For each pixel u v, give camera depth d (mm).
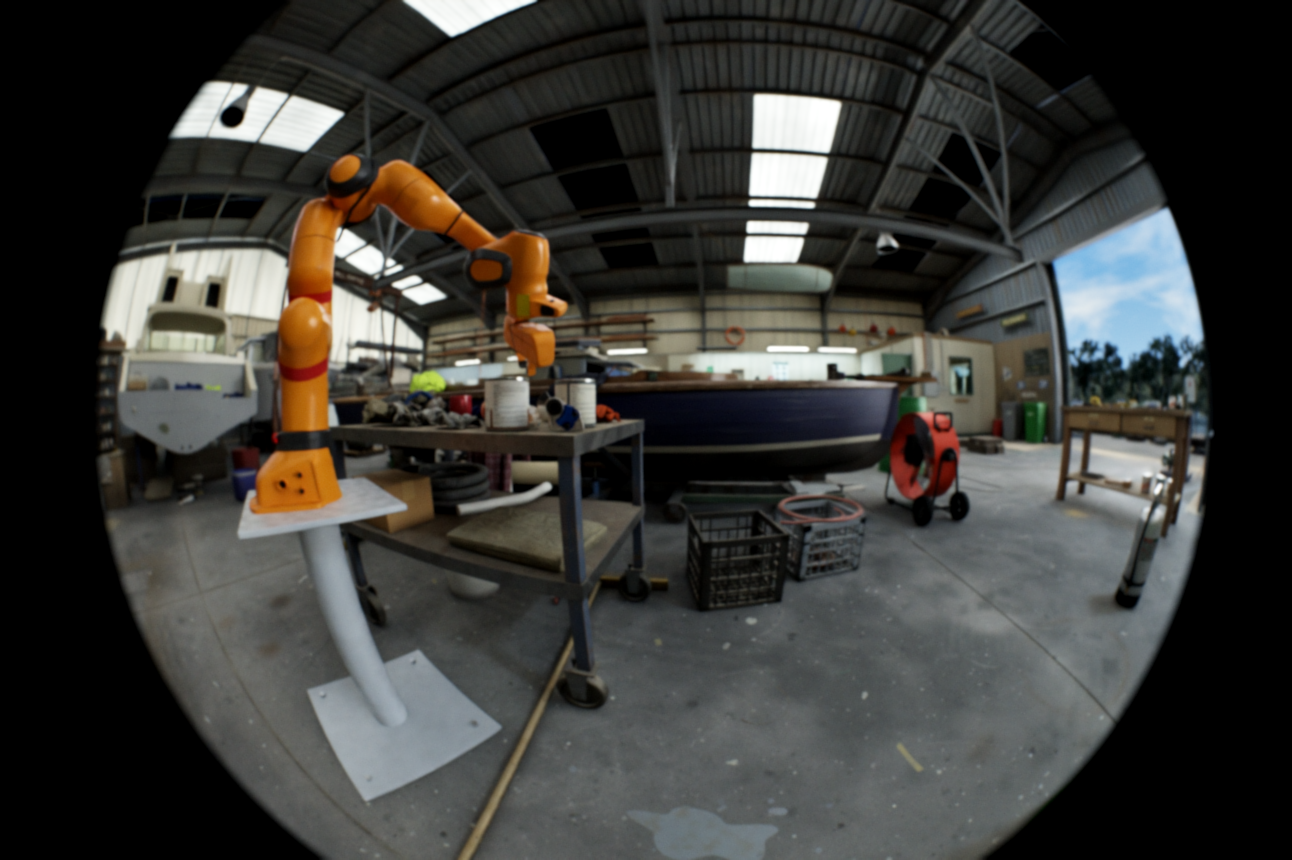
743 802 365
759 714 639
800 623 1038
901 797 239
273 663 388
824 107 3732
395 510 496
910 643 770
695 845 261
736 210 2744
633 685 786
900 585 1148
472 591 1165
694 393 1947
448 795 301
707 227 7646
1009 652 497
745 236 7664
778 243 7993
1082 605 417
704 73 3508
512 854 193
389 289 4864
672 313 11099
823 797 327
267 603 632
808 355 10124
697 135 4859
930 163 4102
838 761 419
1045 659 355
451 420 777
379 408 833
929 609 917
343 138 3140
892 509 2156
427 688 619
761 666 838
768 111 4100
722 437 2058
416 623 925
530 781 410
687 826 315
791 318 10390
